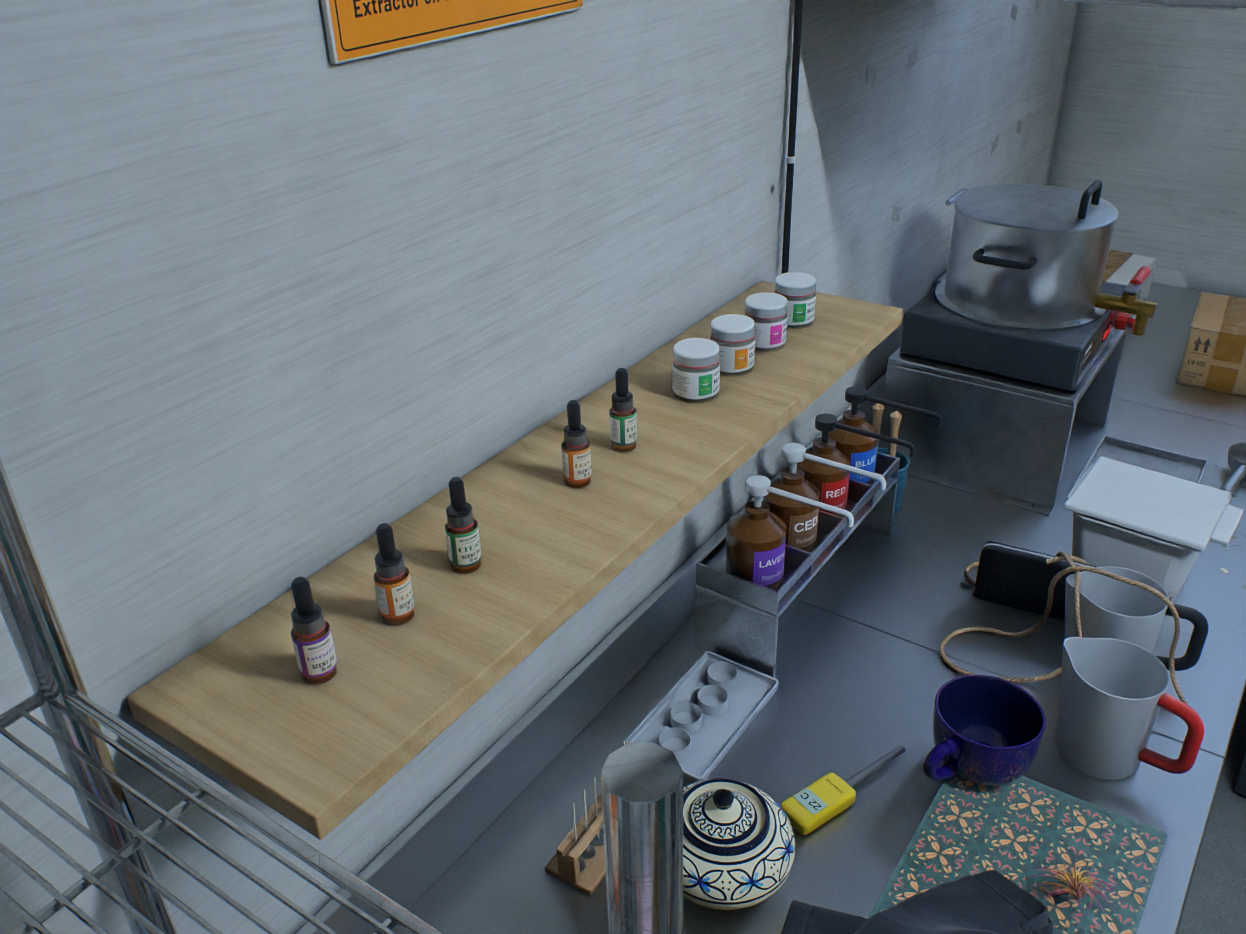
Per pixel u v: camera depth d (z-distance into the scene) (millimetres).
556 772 1276
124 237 677
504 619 830
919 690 1381
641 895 333
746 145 1314
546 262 1044
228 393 775
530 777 1257
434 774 1123
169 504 759
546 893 1132
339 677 778
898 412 1650
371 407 899
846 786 1218
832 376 1202
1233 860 2211
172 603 785
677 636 1484
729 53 1222
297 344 815
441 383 963
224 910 917
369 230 844
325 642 759
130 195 673
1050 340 1638
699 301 1322
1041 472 1712
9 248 620
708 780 1150
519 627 821
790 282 1279
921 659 1432
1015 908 1095
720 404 1131
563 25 971
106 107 644
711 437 1070
